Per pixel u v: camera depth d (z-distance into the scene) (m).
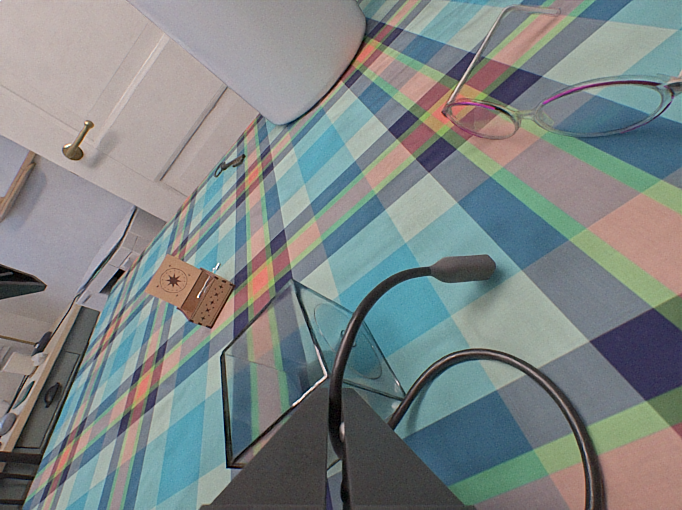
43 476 0.604
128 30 0.900
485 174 0.232
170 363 0.451
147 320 0.616
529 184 0.205
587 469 0.125
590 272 0.160
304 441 0.093
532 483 0.138
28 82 0.872
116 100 0.970
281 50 0.459
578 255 0.167
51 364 1.271
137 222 1.298
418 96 0.339
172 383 0.418
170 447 0.349
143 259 0.903
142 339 0.583
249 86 0.511
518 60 0.263
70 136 0.960
